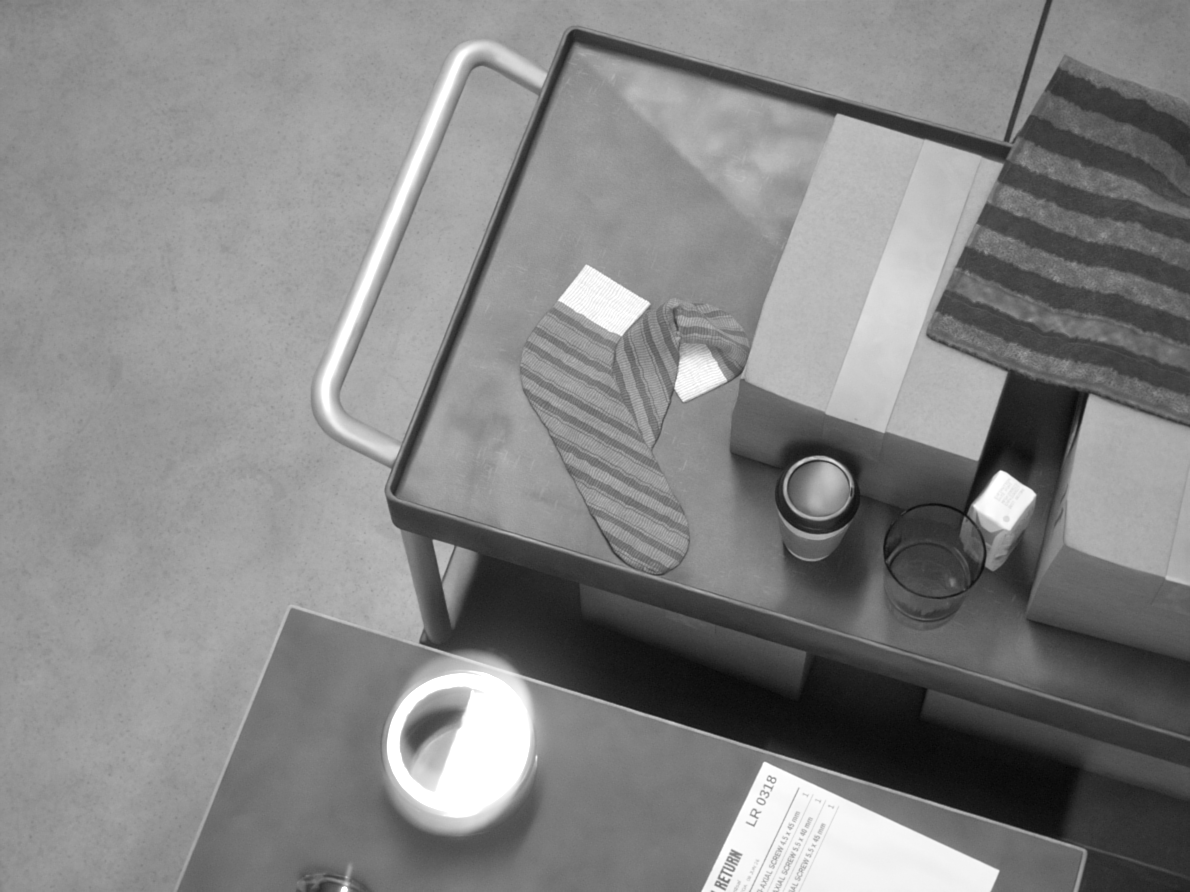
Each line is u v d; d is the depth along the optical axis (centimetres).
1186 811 231.5
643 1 333.5
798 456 204.7
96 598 299.7
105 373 311.7
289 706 210.8
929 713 232.2
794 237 201.5
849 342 197.8
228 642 297.4
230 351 312.8
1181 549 188.4
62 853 287.2
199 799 289.7
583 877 204.8
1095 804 231.8
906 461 198.4
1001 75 328.8
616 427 209.4
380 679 211.7
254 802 207.4
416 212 320.7
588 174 219.9
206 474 306.1
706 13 332.7
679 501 207.4
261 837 206.2
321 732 209.9
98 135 325.4
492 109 326.9
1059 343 196.7
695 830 206.4
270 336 313.7
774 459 207.0
